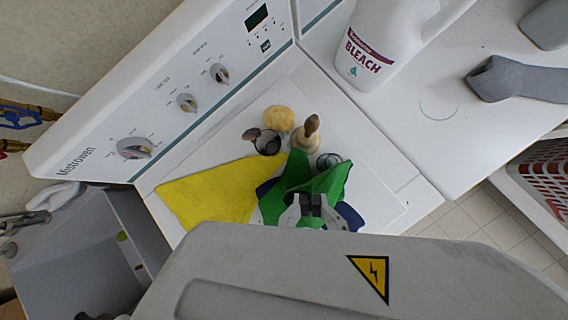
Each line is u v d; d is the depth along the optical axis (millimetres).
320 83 379
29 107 290
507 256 65
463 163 322
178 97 313
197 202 373
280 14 315
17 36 255
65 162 287
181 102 307
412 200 330
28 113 275
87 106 268
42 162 273
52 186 459
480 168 317
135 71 259
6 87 289
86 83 358
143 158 359
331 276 69
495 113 321
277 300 66
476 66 333
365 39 256
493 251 67
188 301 71
